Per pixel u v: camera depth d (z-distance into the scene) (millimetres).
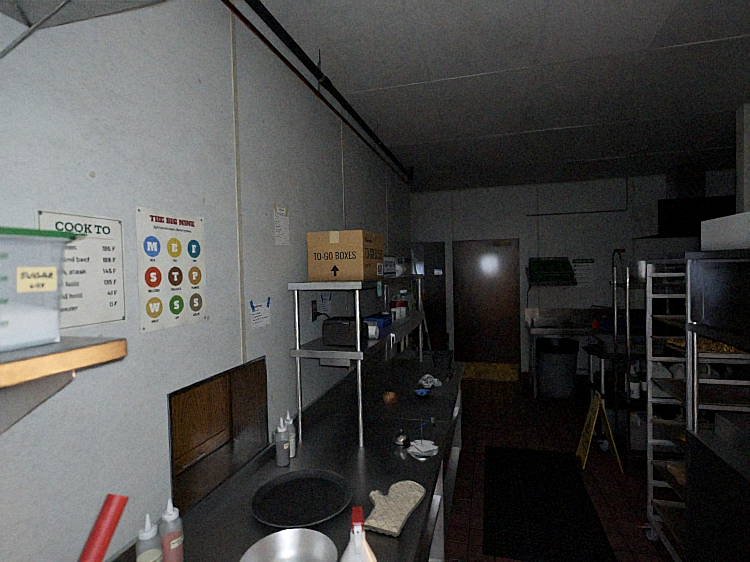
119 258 1073
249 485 1545
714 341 2342
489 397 5293
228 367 1518
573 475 3276
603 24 1948
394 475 1593
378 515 1293
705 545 1794
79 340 732
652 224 4771
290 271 2004
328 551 1086
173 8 1278
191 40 1354
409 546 1186
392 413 2272
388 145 3817
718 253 1655
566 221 5704
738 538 1552
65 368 641
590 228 5627
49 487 898
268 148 1821
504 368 5993
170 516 1097
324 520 1281
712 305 1719
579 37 2055
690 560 1933
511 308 5939
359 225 3090
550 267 5387
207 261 1414
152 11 1197
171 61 1267
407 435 1861
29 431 861
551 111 3065
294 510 1368
